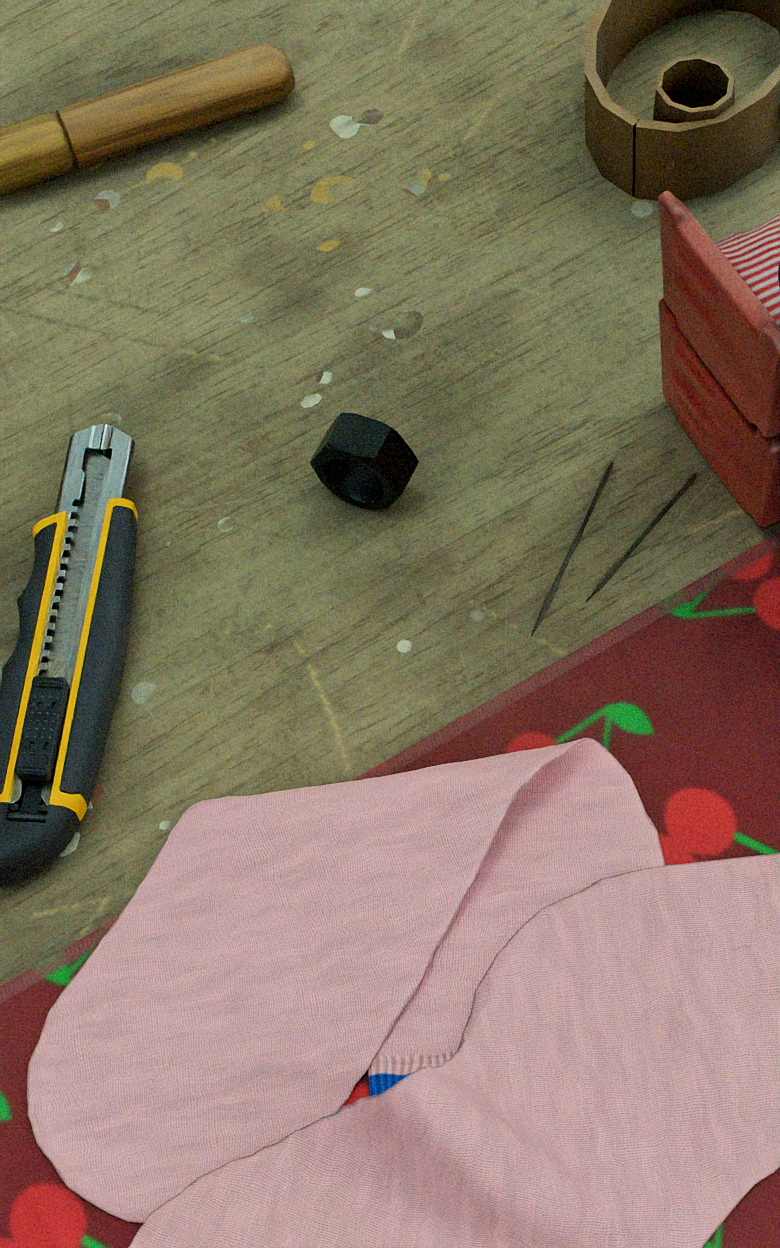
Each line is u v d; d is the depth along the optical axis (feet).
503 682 2.192
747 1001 2.033
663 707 2.176
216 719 2.172
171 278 2.410
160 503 2.282
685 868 2.091
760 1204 1.960
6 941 2.069
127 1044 2.012
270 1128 1.980
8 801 2.077
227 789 2.139
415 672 2.196
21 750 2.090
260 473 2.299
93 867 2.103
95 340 2.373
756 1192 1.965
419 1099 1.887
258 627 2.218
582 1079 1.994
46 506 2.280
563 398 2.342
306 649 2.207
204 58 2.552
